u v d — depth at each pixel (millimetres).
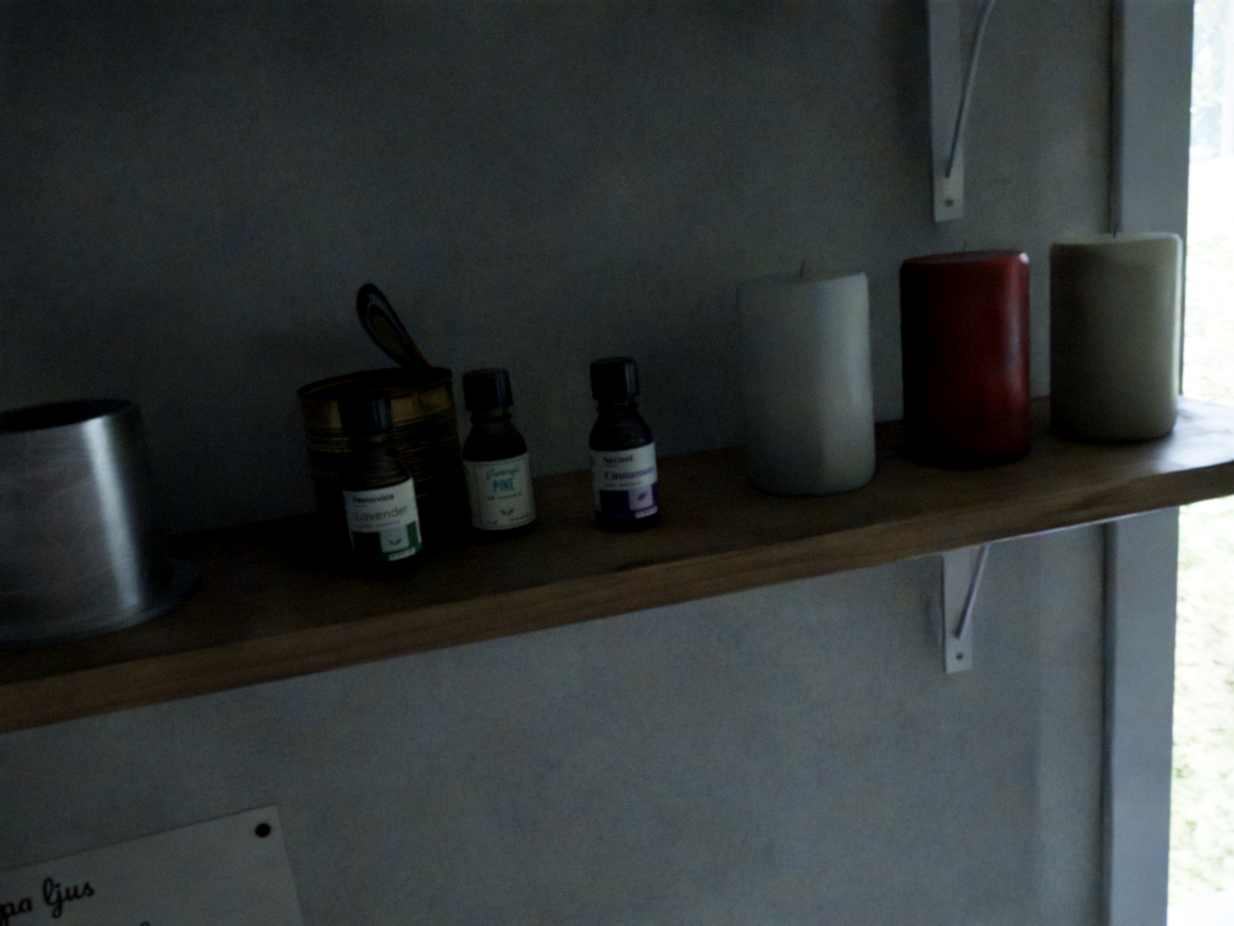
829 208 685
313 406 546
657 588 489
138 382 603
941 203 688
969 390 578
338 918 701
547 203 640
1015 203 717
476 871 719
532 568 501
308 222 608
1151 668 812
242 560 556
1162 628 807
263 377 620
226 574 536
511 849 722
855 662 760
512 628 476
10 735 626
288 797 676
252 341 614
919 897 817
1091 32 705
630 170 648
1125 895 853
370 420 500
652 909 760
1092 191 729
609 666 712
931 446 596
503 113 623
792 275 584
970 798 810
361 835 693
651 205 655
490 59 615
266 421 625
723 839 763
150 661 440
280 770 671
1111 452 593
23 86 560
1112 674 806
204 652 445
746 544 505
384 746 685
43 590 472
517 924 735
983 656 786
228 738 658
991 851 825
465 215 629
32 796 636
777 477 572
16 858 641
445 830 707
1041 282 734
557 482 644
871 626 757
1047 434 642
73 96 566
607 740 723
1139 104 711
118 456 482
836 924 803
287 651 453
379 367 635
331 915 700
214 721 654
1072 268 603
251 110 589
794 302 543
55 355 590
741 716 745
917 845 807
